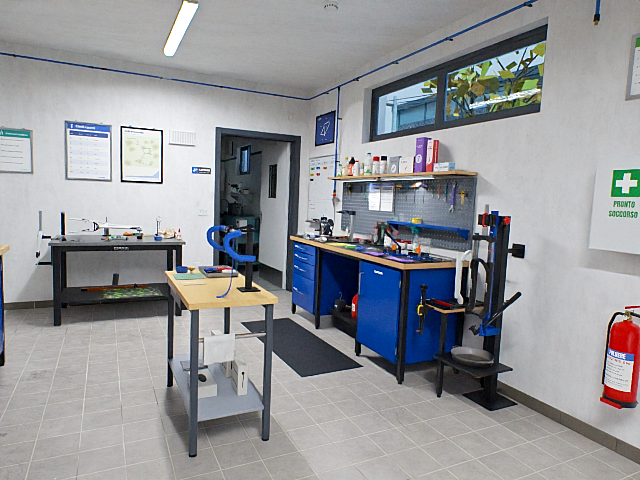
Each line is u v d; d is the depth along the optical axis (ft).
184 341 12.795
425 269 10.523
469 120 11.508
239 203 27.217
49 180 15.455
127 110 16.322
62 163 15.576
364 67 15.452
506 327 10.029
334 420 8.588
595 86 8.181
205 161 17.780
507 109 10.440
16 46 14.642
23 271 15.394
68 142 15.570
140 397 9.213
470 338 11.023
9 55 14.426
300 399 9.422
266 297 7.520
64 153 15.572
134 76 16.308
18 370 10.311
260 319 15.398
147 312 15.697
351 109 16.283
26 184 15.167
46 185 15.431
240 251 29.073
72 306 16.084
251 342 12.948
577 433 8.472
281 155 20.458
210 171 17.896
